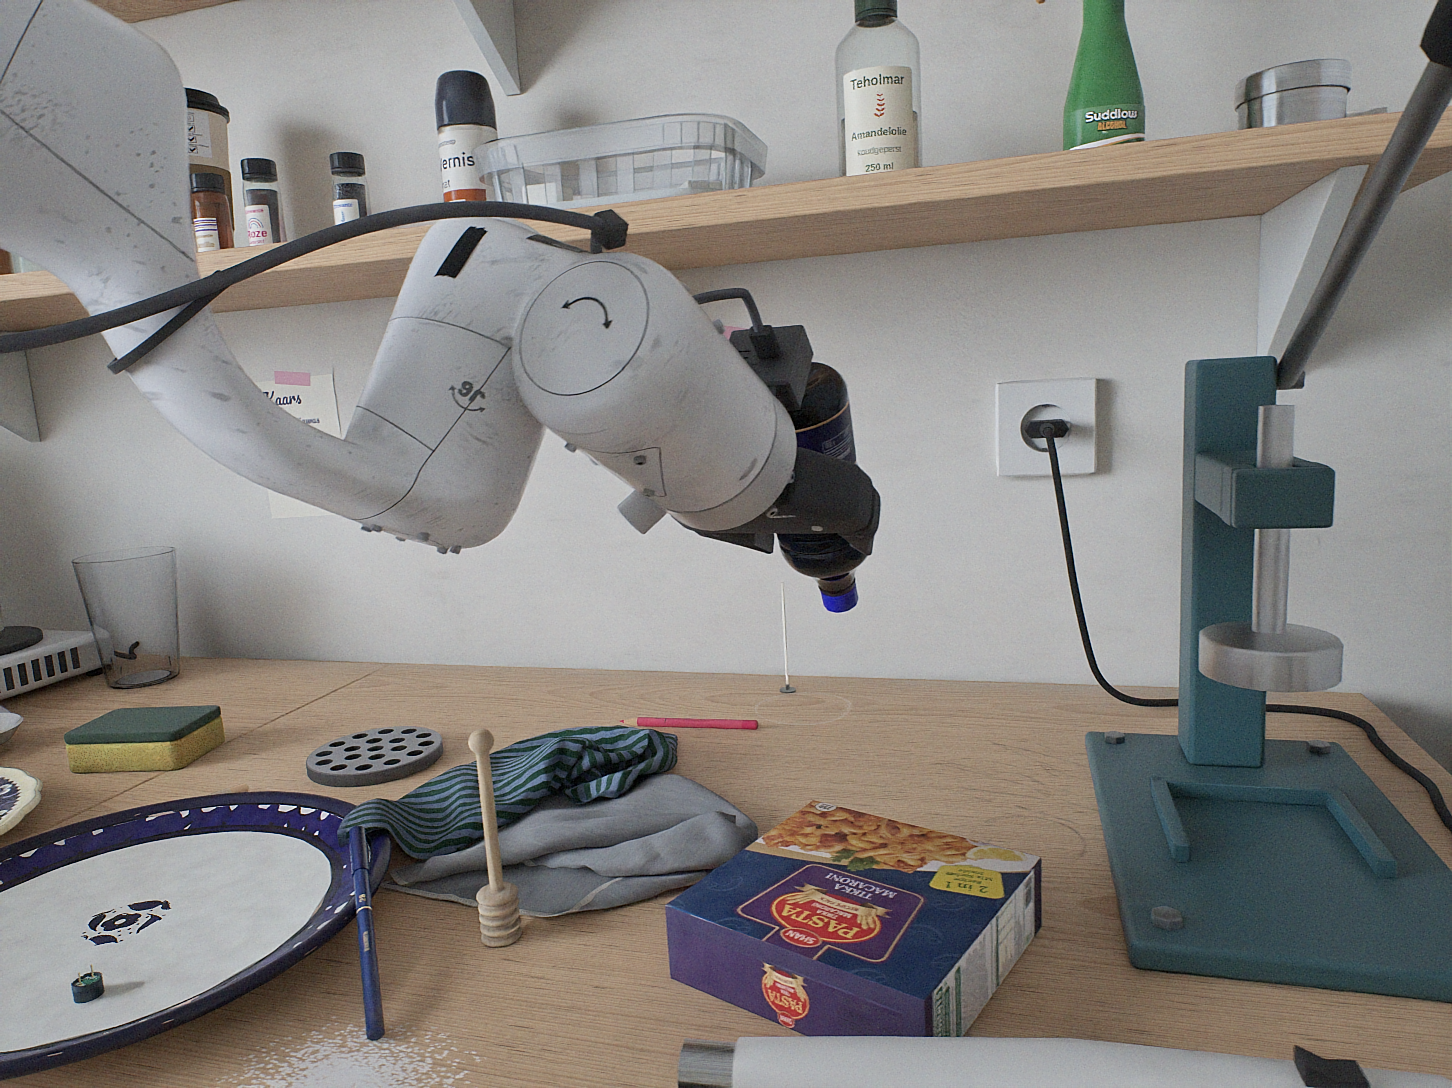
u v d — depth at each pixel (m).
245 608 1.091
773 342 0.491
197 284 0.304
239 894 0.528
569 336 0.348
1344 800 0.534
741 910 0.431
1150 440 0.799
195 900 0.524
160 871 0.560
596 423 0.344
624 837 0.549
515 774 0.646
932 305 0.829
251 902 0.518
